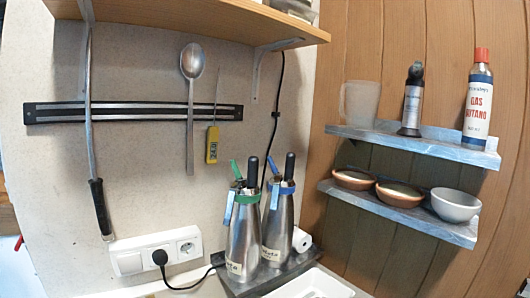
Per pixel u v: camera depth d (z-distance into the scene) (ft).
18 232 1.532
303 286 2.039
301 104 2.362
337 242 2.256
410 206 1.359
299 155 2.491
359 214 2.052
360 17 1.883
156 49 1.358
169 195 1.624
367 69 1.900
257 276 1.871
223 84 1.751
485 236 1.142
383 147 1.836
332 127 1.730
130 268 1.334
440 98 1.419
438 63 1.397
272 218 1.916
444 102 1.398
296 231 2.331
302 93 2.341
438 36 1.361
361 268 2.012
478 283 1.127
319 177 2.433
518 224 0.953
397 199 1.359
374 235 1.912
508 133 1.034
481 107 0.986
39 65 0.876
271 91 2.075
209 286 1.861
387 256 1.803
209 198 1.863
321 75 2.328
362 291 1.987
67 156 1.096
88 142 1.111
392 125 1.748
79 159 1.153
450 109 1.366
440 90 1.413
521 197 0.954
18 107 0.831
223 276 1.819
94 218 1.258
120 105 1.234
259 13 1.103
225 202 1.977
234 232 1.679
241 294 1.651
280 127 2.232
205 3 0.971
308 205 2.579
